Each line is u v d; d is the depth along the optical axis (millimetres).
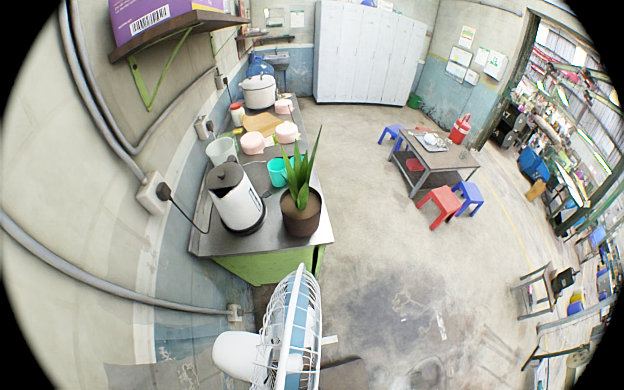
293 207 559
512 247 1317
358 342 970
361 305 1135
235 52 1184
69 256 90
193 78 562
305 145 897
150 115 337
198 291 506
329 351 936
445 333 928
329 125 2465
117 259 207
